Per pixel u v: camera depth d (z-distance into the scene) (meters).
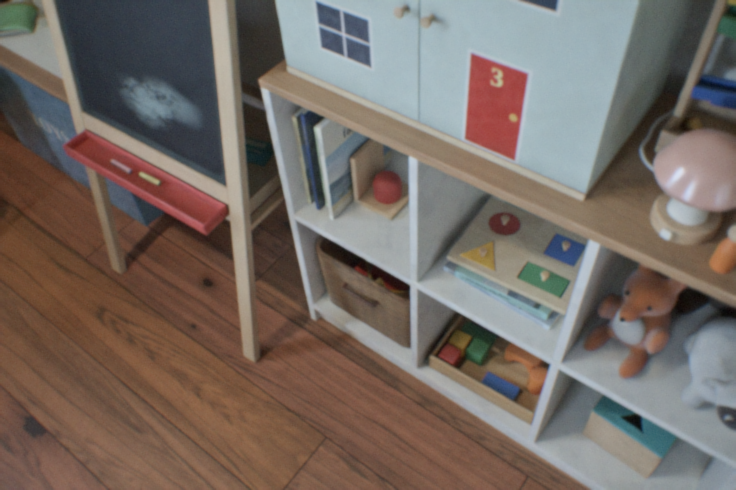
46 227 2.028
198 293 1.826
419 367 1.548
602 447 1.392
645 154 0.981
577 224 0.904
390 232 1.371
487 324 1.217
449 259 1.272
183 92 1.275
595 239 0.898
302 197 1.419
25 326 1.795
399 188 1.389
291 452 1.516
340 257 1.642
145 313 1.795
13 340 1.768
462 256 1.263
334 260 1.496
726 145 0.781
